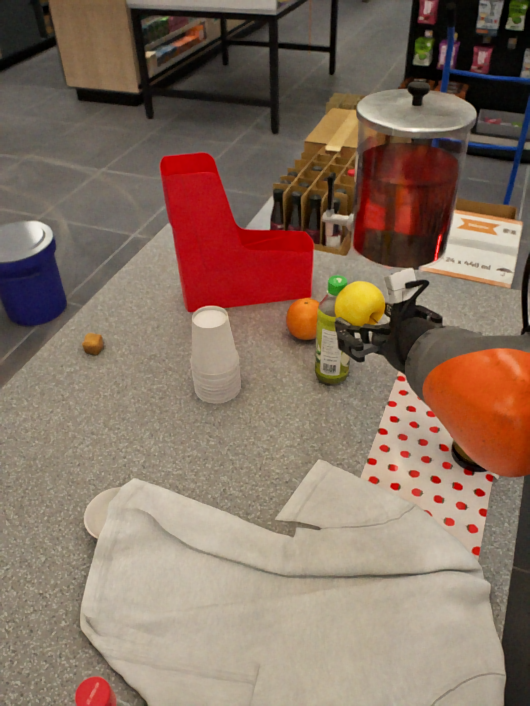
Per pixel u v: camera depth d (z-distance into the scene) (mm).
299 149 3879
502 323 1163
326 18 6440
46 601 778
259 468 928
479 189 3407
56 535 851
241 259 1152
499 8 3267
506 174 3540
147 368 1103
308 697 679
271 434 978
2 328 2614
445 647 711
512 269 1685
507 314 1183
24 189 3607
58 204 3443
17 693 692
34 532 856
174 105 4566
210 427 993
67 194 3532
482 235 1819
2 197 3542
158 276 1321
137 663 706
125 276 1325
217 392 1014
